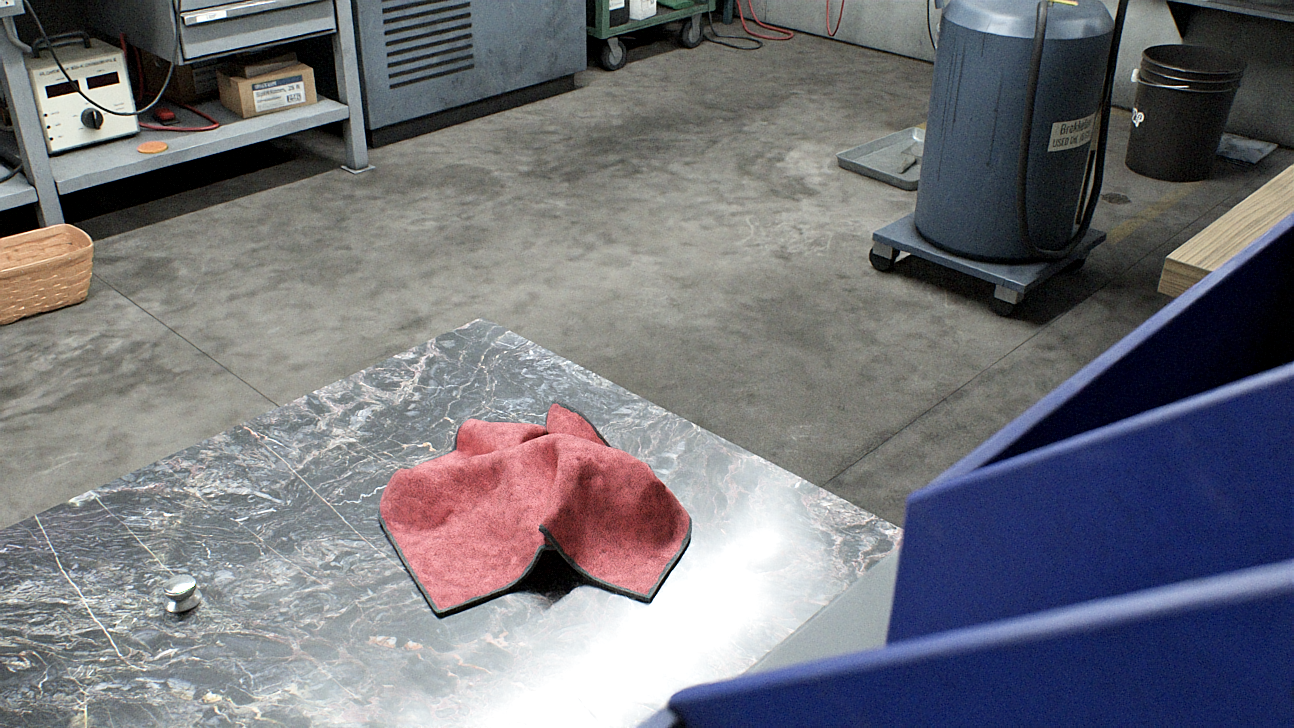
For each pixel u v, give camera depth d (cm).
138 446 240.8
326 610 90.6
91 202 350.6
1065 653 9.9
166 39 320.8
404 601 91.6
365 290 302.4
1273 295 28.5
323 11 344.5
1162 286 119.1
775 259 320.9
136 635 88.0
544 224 339.9
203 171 373.2
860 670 11.9
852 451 241.6
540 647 87.4
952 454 241.0
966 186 286.5
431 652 86.8
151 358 271.5
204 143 332.7
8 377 263.8
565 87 446.5
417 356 124.4
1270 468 13.9
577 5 430.8
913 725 11.6
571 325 287.2
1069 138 277.7
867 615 26.0
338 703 82.4
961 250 294.1
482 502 99.2
